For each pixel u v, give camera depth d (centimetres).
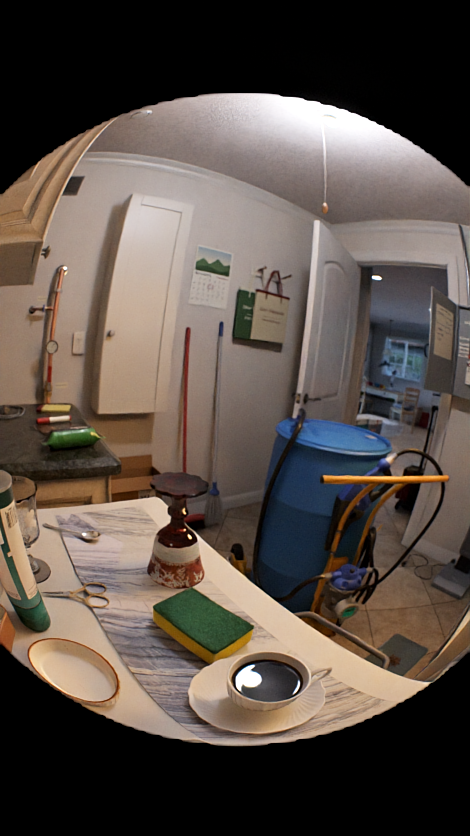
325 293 191.7
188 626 33.7
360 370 322.7
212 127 108.2
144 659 29.4
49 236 132.5
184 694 24.6
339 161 131.2
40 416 105.4
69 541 50.7
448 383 174.0
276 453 135.3
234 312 219.1
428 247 183.2
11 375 142.9
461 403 180.8
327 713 20.8
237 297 217.4
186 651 32.5
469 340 165.1
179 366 205.2
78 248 146.5
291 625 39.7
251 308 220.1
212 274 201.0
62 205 128.9
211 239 193.8
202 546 58.7
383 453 119.6
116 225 155.0
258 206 206.3
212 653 29.9
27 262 69.0
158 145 127.5
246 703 20.2
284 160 145.3
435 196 126.5
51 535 51.1
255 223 209.2
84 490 76.0
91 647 28.9
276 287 234.7
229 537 214.8
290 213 223.4
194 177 170.3
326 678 28.2
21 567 26.1
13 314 134.6
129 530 59.2
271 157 143.6
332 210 213.1
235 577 50.6
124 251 148.7
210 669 28.3
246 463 257.8
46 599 34.7
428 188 120.5
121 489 175.2
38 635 26.4
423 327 693.2
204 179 174.5
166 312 173.2
